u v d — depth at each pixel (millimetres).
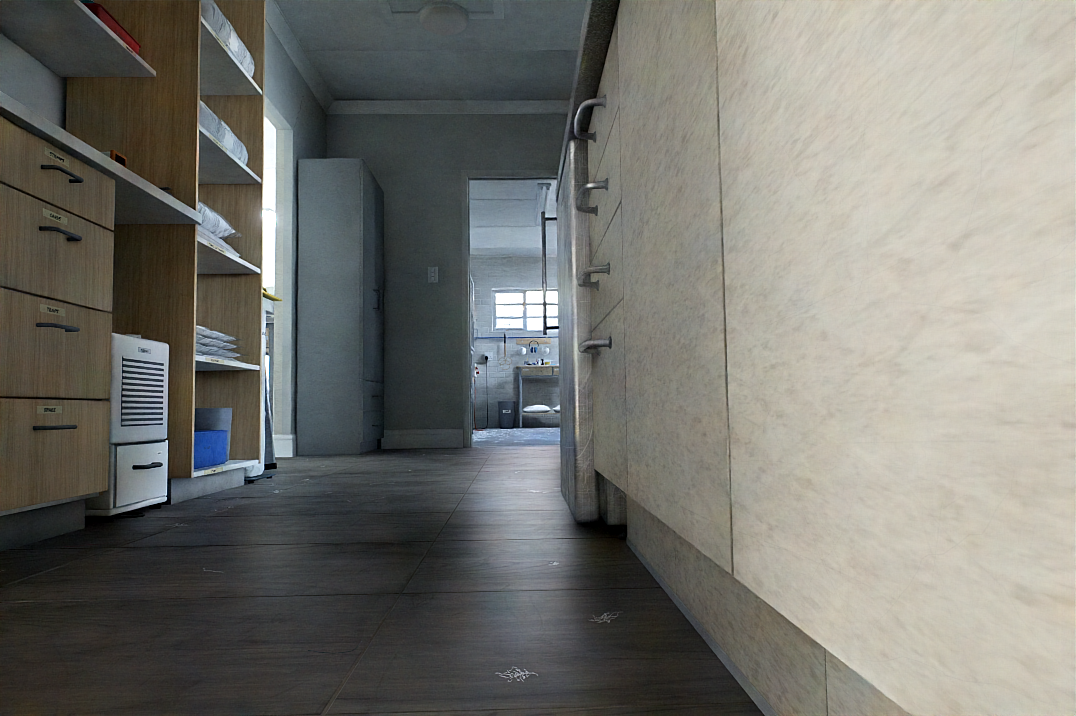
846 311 334
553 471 3192
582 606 1005
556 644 844
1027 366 215
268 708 673
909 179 279
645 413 867
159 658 816
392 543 1507
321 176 4713
